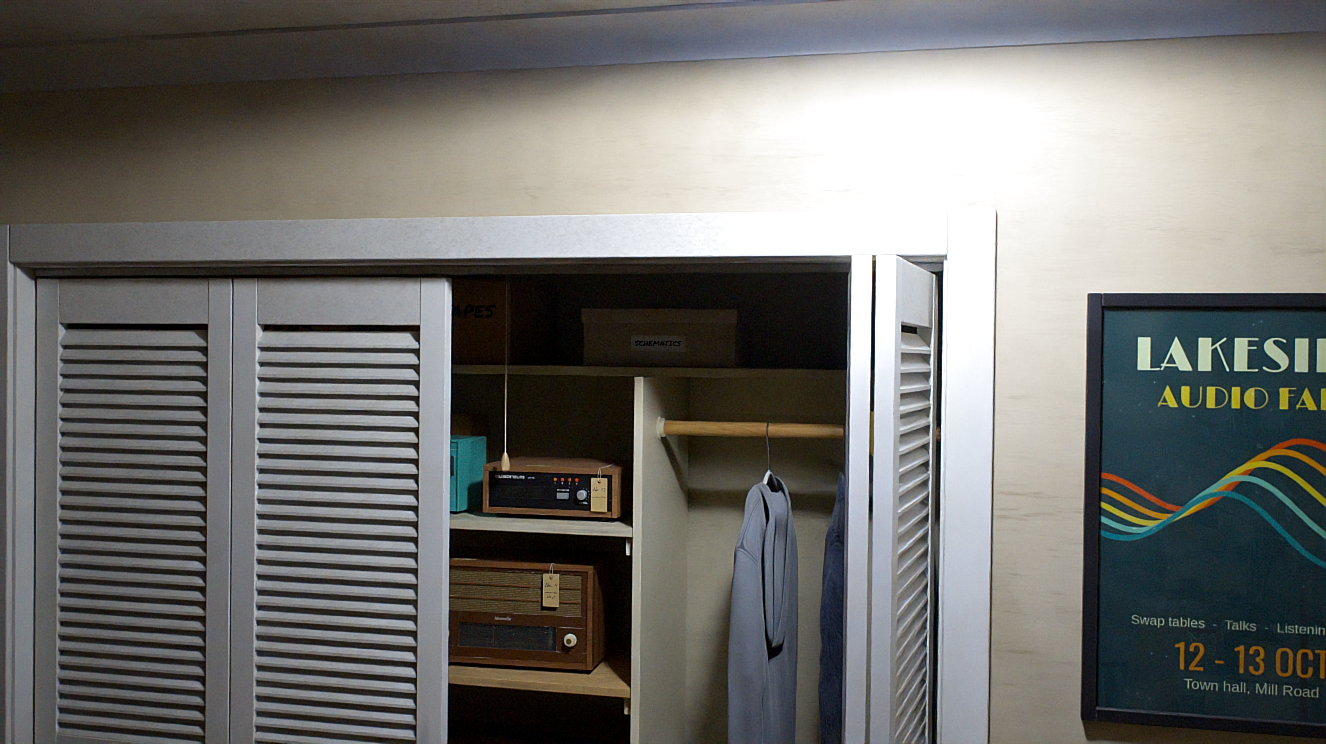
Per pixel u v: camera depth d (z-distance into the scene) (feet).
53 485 8.238
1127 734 6.501
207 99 7.765
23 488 8.191
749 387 9.554
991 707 6.664
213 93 7.754
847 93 6.817
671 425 8.677
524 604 8.760
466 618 8.831
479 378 10.154
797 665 9.551
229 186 7.733
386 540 7.713
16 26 7.397
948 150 6.691
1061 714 6.579
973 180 6.661
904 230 6.695
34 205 8.075
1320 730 6.220
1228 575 6.351
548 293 9.558
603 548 9.914
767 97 6.923
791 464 9.548
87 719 8.214
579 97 7.184
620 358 8.681
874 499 5.625
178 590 8.062
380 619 7.718
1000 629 6.649
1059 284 6.561
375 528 7.709
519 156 7.275
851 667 5.651
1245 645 6.335
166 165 7.839
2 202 8.134
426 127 7.414
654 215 7.027
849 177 6.818
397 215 7.464
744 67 6.952
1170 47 6.419
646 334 8.641
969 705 6.637
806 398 9.450
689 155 7.032
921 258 6.727
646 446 8.408
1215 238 6.376
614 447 9.885
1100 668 6.504
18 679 8.172
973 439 6.620
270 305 7.845
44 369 8.246
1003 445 6.637
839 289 9.448
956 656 6.651
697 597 9.735
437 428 7.578
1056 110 6.556
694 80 7.021
